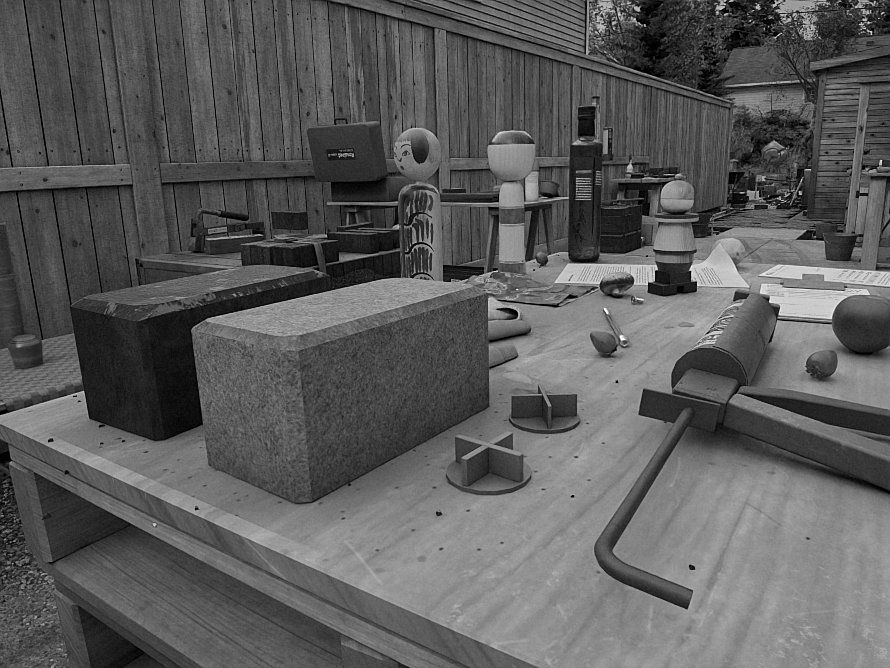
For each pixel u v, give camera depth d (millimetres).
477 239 5383
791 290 922
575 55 6478
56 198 2636
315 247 2403
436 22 4562
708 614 279
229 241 2870
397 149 852
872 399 518
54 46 2555
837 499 369
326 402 382
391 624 299
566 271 1163
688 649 259
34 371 1853
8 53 2422
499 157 1049
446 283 517
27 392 1669
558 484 398
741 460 421
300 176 3700
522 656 259
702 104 10776
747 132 21794
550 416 471
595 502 375
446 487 398
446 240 4981
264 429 385
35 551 547
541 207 3522
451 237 5032
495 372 615
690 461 422
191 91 3085
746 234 8345
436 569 317
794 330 733
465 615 284
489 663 269
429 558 326
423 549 334
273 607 483
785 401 449
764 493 379
